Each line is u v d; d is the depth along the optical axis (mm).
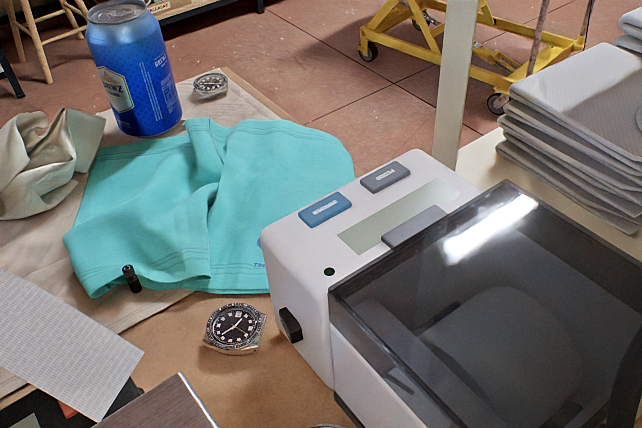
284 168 498
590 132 509
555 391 274
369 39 2280
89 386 328
